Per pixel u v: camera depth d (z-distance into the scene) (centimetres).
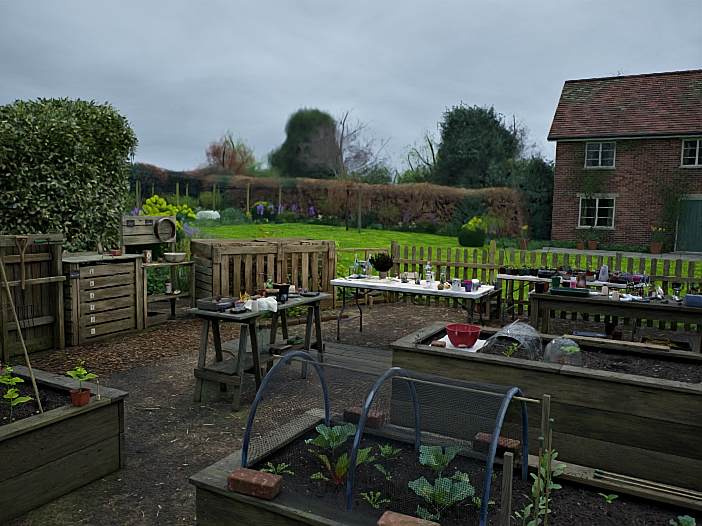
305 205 2989.8
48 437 314.9
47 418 313.7
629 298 552.8
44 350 638.2
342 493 254.8
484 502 204.9
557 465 259.2
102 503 316.9
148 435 411.2
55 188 779.8
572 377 372.5
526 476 269.2
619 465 362.9
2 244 574.6
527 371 386.2
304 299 535.6
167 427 426.1
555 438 380.7
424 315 880.5
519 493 256.4
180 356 619.9
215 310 469.1
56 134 780.7
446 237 2474.4
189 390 509.9
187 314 852.4
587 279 739.0
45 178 773.9
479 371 402.4
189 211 2553.2
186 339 700.6
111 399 347.2
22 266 588.2
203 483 249.3
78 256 702.7
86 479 338.2
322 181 2953.3
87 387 366.3
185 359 609.1
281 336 723.8
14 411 339.1
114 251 714.5
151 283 1063.0
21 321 608.1
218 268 801.1
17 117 767.6
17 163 739.6
